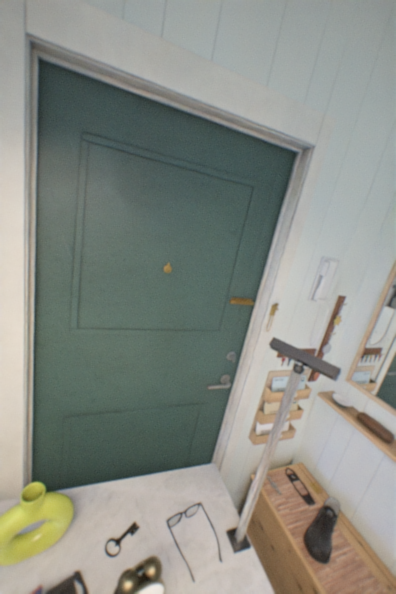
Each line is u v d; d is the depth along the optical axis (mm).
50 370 1002
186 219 987
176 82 762
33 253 833
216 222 1032
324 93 939
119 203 889
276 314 1202
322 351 1404
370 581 1096
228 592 730
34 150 747
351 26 892
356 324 1367
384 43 953
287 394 689
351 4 868
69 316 958
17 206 731
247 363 1276
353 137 1041
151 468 1367
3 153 683
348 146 1047
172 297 1076
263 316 1195
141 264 985
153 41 712
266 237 1134
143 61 719
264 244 1143
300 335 1322
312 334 1350
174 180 925
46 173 791
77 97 756
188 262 1048
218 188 989
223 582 748
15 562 691
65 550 749
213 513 919
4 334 831
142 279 1006
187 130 885
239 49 800
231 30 776
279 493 1387
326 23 861
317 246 1165
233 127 914
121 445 1246
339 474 1402
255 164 1007
